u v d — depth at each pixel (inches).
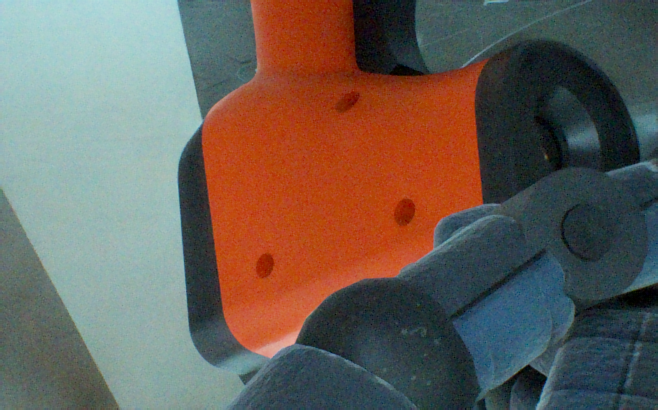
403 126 12.62
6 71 22.41
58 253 29.29
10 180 26.03
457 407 7.75
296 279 13.09
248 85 14.37
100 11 20.93
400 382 7.61
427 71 13.98
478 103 12.10
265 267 13.55
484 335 7.89
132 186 26.50
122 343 34.68
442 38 21.66
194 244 14.16
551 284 8.03
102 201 27.05
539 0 20.80
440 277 7.95
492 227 8.16
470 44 21.86
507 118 11.86
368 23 14.04
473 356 7.84
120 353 35.37
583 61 12.77
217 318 13.69
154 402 39.37
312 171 13.24
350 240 12.75
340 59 13.94
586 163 12.72
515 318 7.94
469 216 10.29
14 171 25.69
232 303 13.58
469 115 12.15
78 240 28.72
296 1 14.17
